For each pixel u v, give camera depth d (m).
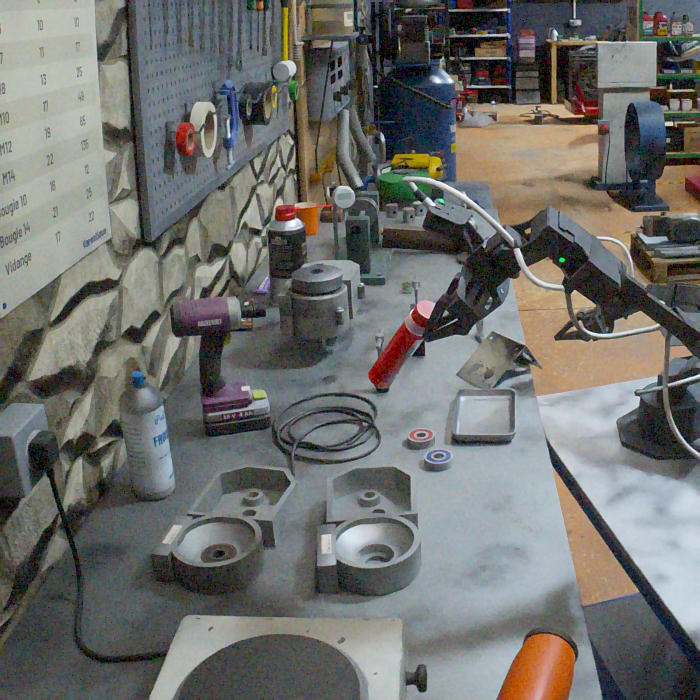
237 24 2.040
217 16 1.859
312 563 1.023
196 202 1.678
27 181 0.996
